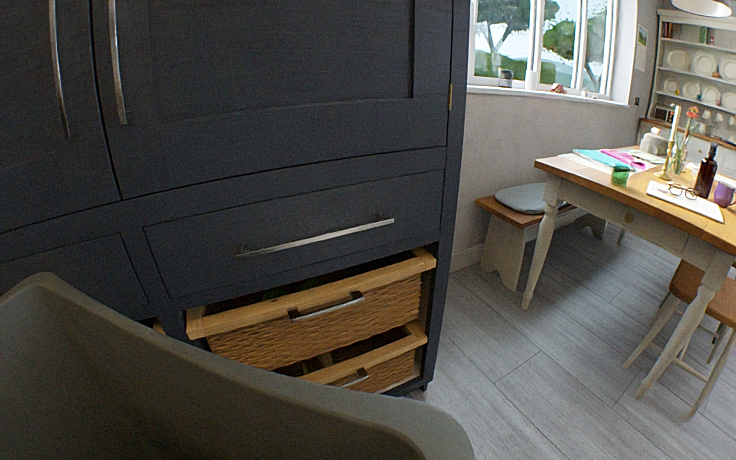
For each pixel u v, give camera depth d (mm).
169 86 356
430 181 644
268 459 229
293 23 407
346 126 509
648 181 977
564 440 810
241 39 381
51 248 319
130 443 320
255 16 376
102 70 288
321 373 743
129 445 318
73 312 213
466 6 519
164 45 329
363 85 503
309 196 526
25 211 278
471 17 1358
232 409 192
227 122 413
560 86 1744
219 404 195
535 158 1760
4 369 159
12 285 284
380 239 639
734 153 1655
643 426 777
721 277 596
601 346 1171
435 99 572
